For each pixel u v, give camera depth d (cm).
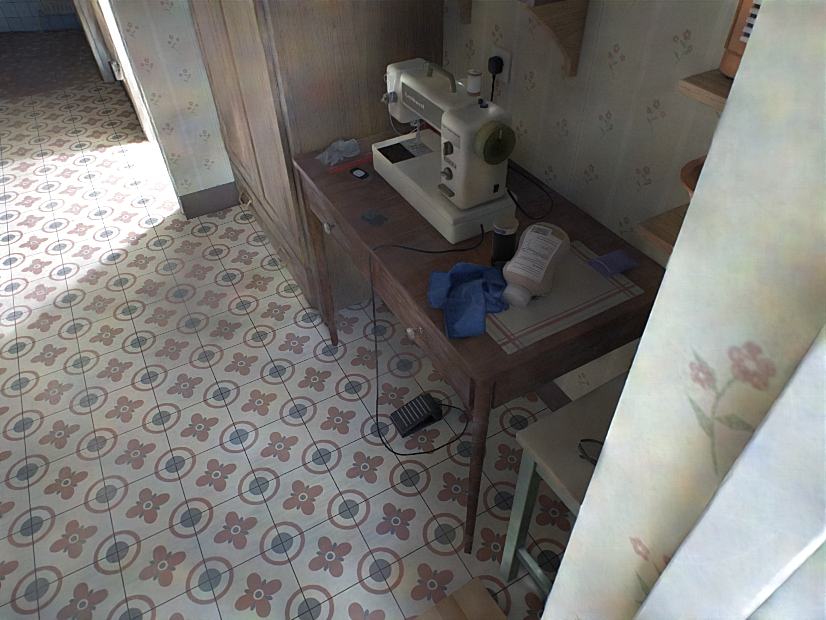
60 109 367.8
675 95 107.5
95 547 159.0
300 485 171.5
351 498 168.2
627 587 32.6
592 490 32.2
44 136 340.7
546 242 114.3
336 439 183.0
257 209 242.1
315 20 147.4
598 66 121.2
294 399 195.0
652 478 27.0
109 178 303.9
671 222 93.0
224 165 267.2
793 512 19.5
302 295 233.4
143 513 166.0
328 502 167.4
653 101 112.2
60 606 147.9
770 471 19.8
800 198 16.4
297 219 185.6
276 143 174.9
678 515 26.3
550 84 135.9
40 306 231.7
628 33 111.8
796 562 20.2
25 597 149.7
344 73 159.7
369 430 185.3
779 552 20.7
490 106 119.9
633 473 28.2
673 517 26.7
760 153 17.0
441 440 182.0
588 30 120.2
